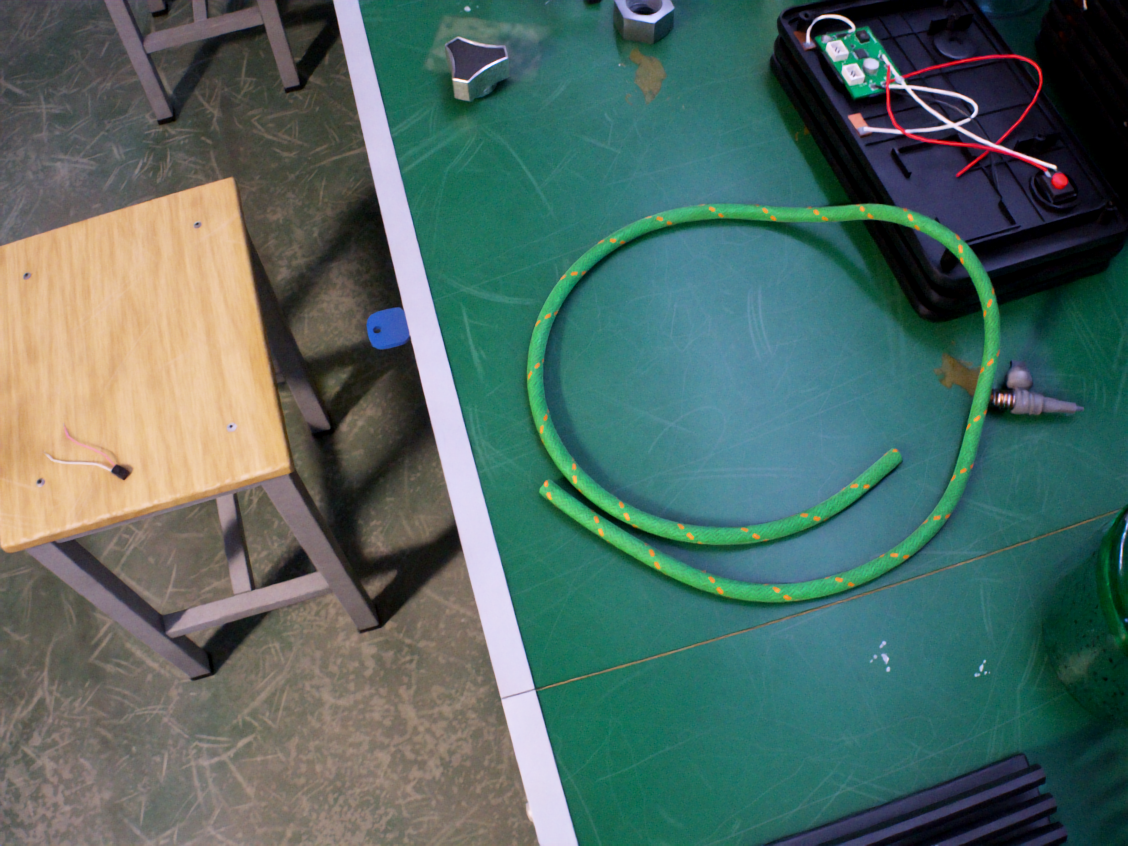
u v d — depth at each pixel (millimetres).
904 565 445
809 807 400
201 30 1434
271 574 1232
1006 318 502
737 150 551
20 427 816
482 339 498
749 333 499
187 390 831
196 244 897
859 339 497
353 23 597
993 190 500
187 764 1128
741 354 494
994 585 440
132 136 1551
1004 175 505
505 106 566
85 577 871
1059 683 420
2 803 1101
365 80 575
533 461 469
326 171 1510
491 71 556
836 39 539
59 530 777
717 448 472
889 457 461
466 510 458
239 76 1603
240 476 797
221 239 899
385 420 1324
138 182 1508
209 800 1110
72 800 1106
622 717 418
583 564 447
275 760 1132
